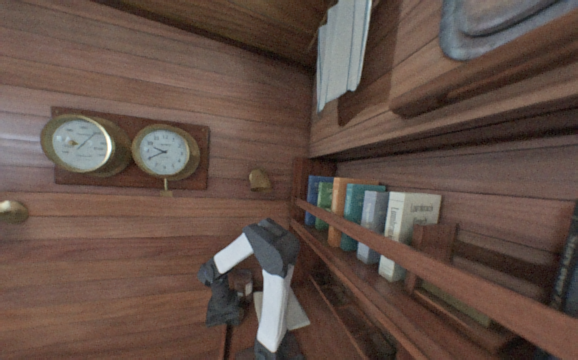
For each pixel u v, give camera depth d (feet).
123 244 1.735
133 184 1.653
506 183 0.781
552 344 0.322
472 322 0.628
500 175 0.802
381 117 1.047
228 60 1.844
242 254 1.154
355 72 0.923
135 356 1.891
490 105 0.556
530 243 0.700
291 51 1.900
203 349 2.139
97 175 1.541
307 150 2.266
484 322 0.609
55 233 1.546
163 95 1.695
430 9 0.759
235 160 1.997
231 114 1.922
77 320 1.677
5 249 1.443
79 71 1.468
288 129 2.152
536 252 0.682
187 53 1.716
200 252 1.991
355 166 1.961
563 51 0.416
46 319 1.594
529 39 0.385
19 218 1.434
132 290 1.809
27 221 1.472
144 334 1.896
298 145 2.218
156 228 1.818
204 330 2.114
